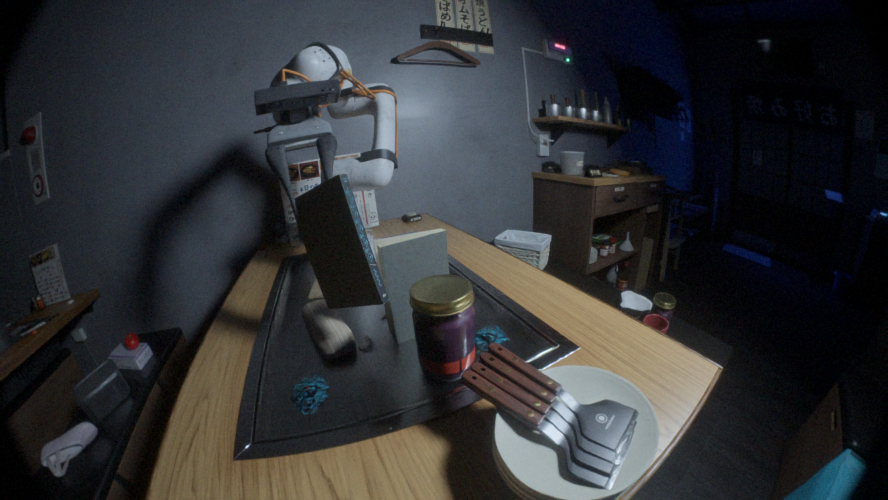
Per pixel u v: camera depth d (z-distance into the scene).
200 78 0.679
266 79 0.822
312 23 0.815
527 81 1.298
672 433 0.183
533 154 1.440
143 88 0.538
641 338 0.344
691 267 1.901
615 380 0.236
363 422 0.261
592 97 1.519
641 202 1.334
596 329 0.388
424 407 0.284
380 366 0.376
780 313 0.947
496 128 1.305
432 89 1.122
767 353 0.745
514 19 1.155
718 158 2.268
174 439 0.172
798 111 0.950
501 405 0.227
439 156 1.229
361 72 0.978
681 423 0.189
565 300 0.481
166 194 0.746
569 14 1.272
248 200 0.935
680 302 1.464
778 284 1.244
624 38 1.524
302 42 0.830
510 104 1.298
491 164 1.350
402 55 0.978
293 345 0.419
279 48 0.798
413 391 0.329
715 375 0.227
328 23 0.843
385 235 0.968
